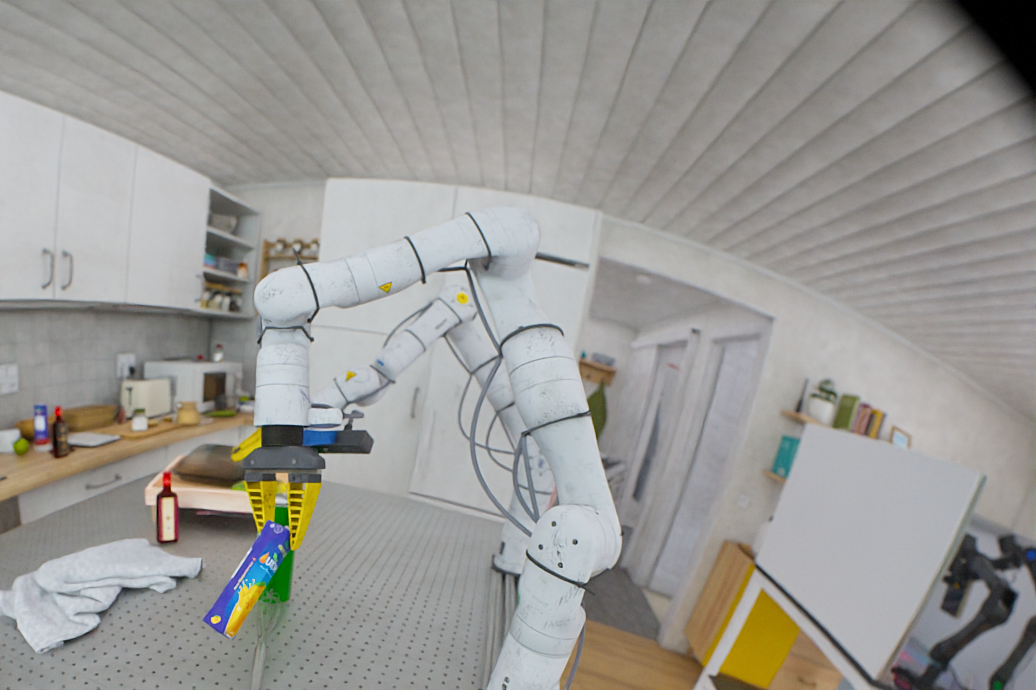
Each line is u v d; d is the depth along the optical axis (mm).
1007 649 792
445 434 2062
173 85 1096
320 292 525
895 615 846
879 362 1333
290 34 806
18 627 794
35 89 984
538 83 845
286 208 2272
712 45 427
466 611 1026
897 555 854
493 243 471
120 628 846
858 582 1031
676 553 3232
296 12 703
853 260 926
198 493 1215
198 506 1234
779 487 1938
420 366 2014
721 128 696
